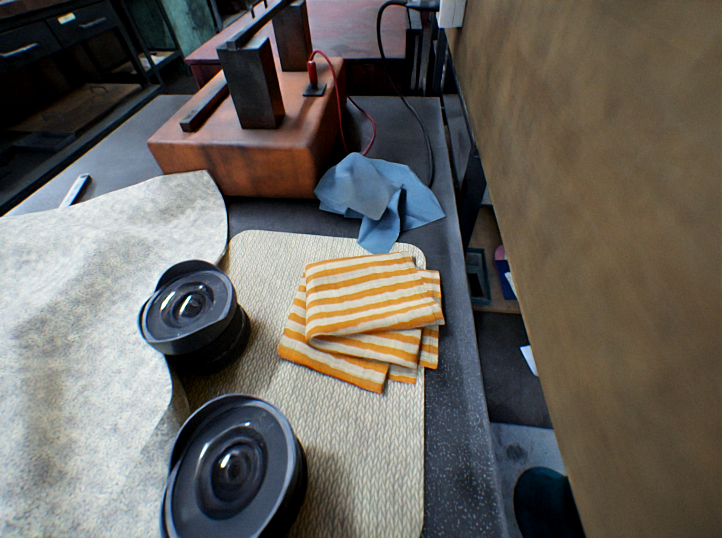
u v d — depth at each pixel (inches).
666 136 4.38
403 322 11.92
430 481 9.42
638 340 4.70
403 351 11.40
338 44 29.82
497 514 8.91
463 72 18.29
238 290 14.13
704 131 3.88
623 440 4.96
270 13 16.65
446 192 18.37
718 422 3.63
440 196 18.15
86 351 12.40
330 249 15.58
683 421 4.02
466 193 26.59
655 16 4.70
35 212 18.54
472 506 9.03
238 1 159.59
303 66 21.46
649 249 4.56
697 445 3.86
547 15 8.06
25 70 84.98
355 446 9.96
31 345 11.68
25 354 11.26
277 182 17.04
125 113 82.38
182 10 117.88
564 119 6.99
